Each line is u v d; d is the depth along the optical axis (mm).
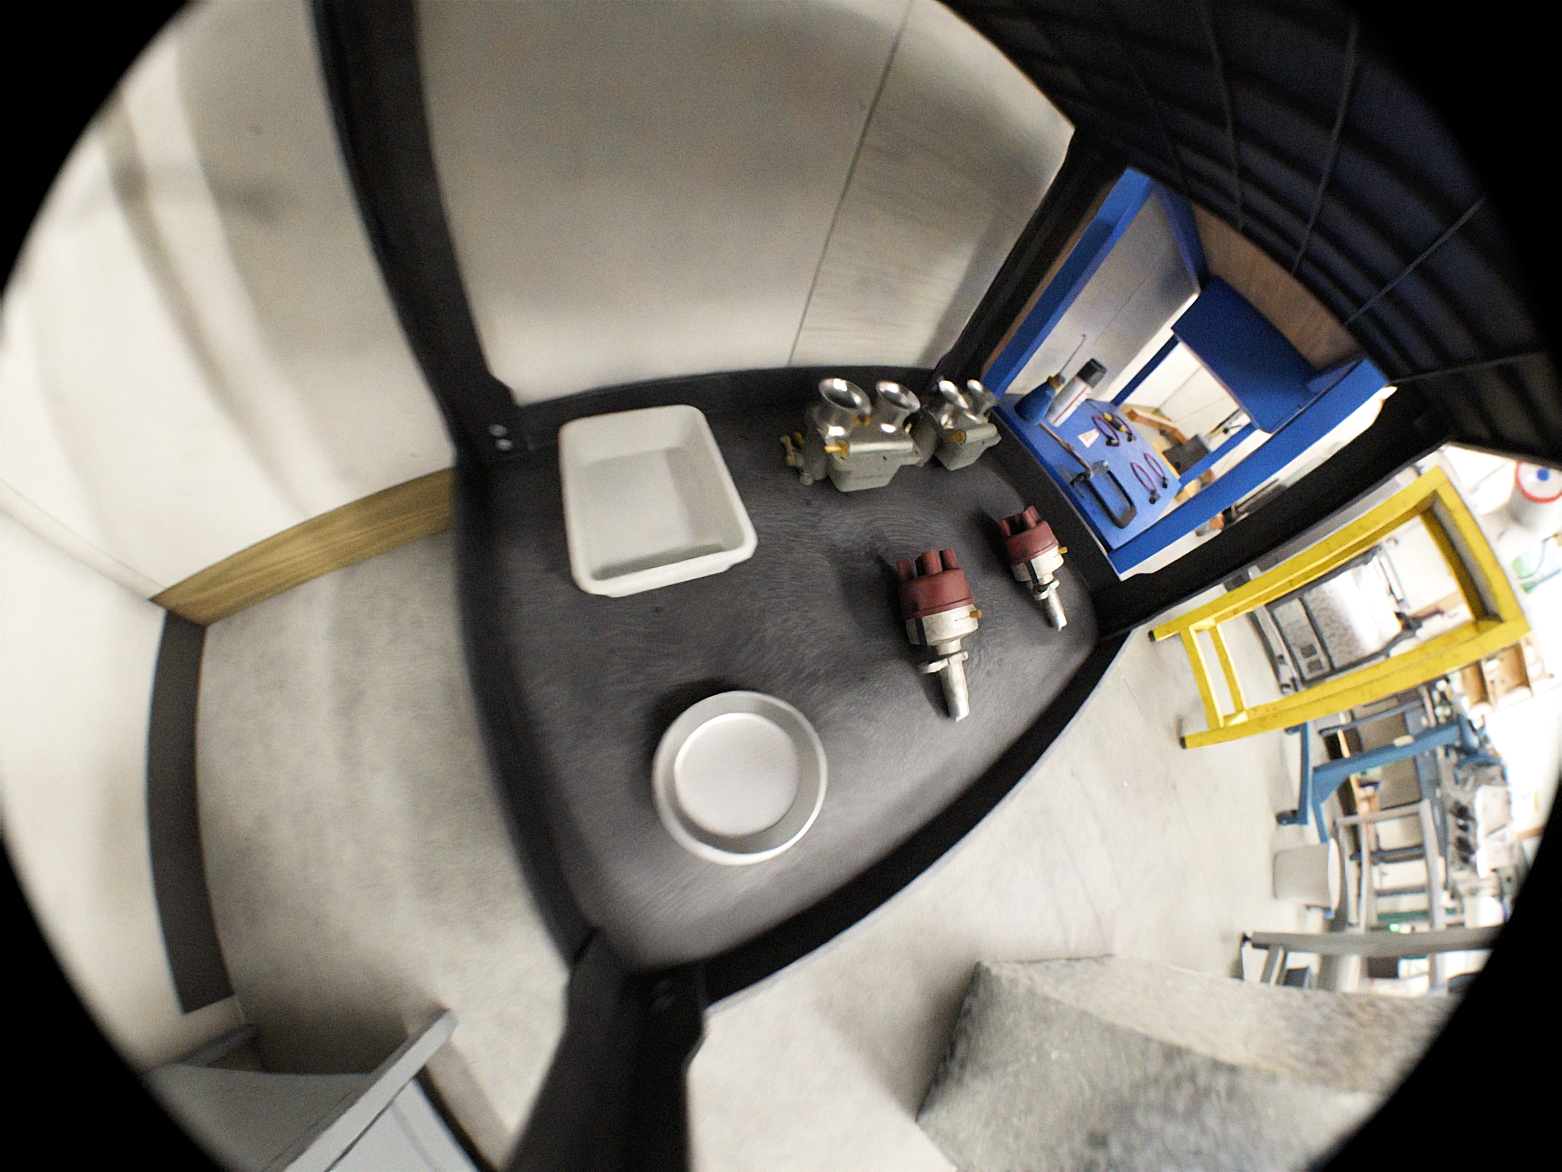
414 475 405
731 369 548
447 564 500
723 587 407
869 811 323
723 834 278
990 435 553
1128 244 523
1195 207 313
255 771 239
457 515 303
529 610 342
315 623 380
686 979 198
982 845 477
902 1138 193
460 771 374
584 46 125
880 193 353
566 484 355
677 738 299
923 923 402
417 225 163
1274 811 634
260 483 242
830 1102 234
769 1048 278
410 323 202
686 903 250
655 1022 149
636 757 304
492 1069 175
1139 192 295
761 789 306
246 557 282
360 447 320
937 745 371
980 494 608
